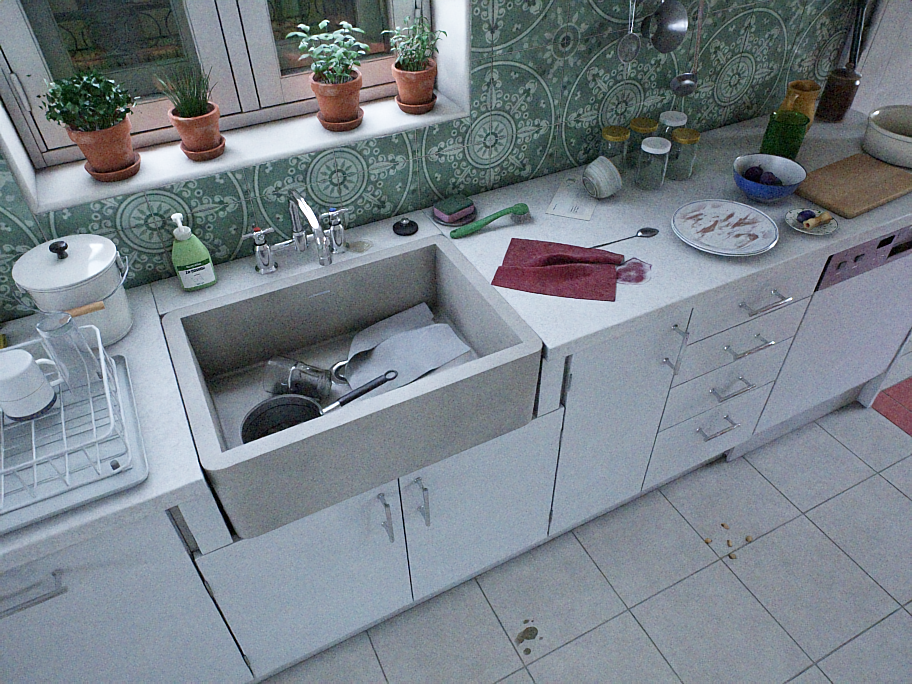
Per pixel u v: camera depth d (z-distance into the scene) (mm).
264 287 1426
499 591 1857
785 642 1740
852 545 1945
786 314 1664
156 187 1343
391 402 1167
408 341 1535
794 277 1572
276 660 1532
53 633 1140
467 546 1626
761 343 1696
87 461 1083
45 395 1117
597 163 1632
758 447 2214
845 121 1998
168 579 1192
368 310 1566
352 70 1488
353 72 1489
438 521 1495
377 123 1527
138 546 1108
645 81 1757
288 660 1557
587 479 1705
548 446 1520
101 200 1310
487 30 1466
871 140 1811
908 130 1900
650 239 1544
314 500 1227
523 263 1476
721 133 1955
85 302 1211
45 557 1030
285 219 1515
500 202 1683
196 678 1424
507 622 1791
